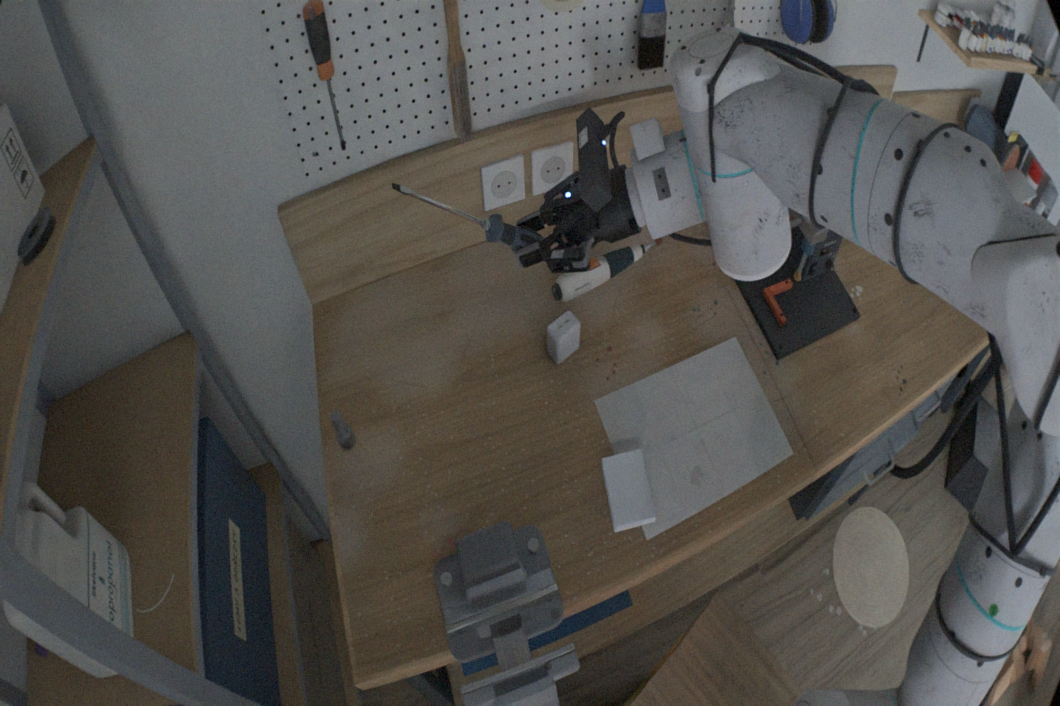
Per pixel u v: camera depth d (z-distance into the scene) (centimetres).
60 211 49.0
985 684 27.4
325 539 159.5
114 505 72.2
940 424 178.6
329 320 99.7
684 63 46.3
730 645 80.5
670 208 62.7
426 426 88.0
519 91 87.8
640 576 75.2
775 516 148.4
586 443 85.4
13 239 44.2
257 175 81.8
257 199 84.7
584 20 82.3
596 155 61.8
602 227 67.0
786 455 81.9
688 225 65.0
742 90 42.4
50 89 52.1
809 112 36.4
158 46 59.5
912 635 140.0
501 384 91.3
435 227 100.9
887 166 30.3
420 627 72.3
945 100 124.6
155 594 65.2
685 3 84.8
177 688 53.7
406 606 73.8
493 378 92.0
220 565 87.2
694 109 47.1
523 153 96.7
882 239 32.6
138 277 82.4
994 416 152.2
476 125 92.3
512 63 83.8
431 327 97.7
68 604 36.6
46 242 45.8
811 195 37.9
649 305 98.1
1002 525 26.5
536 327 96.7
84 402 83.1
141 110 64.1
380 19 71.1
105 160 59.3
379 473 84.2
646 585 142.1
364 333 97.8
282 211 85.9
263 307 100.2
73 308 78.1
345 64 73.6
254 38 66.7
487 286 101.7
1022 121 118.3
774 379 89.2
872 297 97.4
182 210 78.9
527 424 87.5
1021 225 21.3
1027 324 20.4
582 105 95.3
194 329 88.7
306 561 138.9
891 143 30.0
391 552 77.8
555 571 75.7
